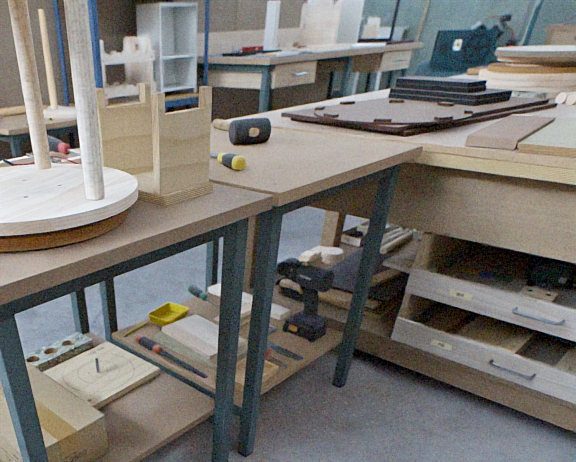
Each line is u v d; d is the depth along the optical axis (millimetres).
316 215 3201
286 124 1565
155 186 891
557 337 1441
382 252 2240
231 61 3123
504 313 1364
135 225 820
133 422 1230
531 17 5354
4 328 708
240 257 1001
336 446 1470
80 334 1539
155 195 901
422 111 1487
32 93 860
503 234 1291
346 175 1075
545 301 1291
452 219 1361
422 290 1495
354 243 2313
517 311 1314
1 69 2723
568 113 1561
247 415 1352
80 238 756
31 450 851
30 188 831
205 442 1503
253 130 1285
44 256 722
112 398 1300
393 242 2267
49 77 2602
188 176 917
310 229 2992
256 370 1253
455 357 1514
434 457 1421
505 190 1247
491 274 1547
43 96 2938
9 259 716
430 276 1461
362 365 1807
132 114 958
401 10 6164
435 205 1375
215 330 1599
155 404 1285
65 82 2950
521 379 1408
